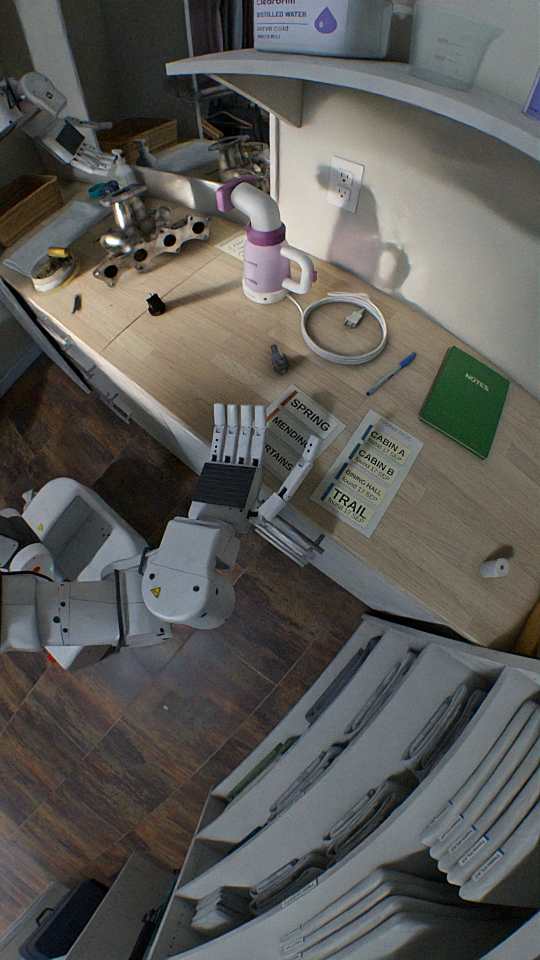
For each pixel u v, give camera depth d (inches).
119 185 31.07
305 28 6.85
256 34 7.88
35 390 65.22
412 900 7.49
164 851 35.83
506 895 4.94
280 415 23.81
